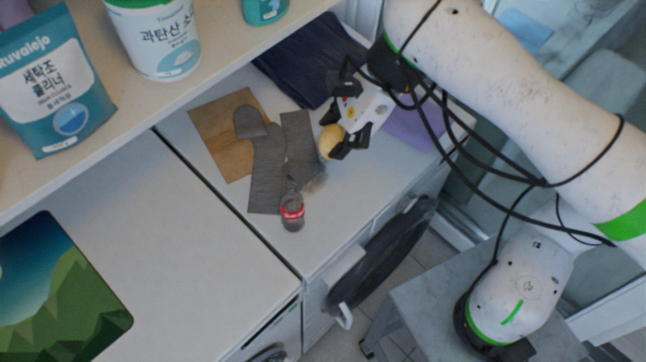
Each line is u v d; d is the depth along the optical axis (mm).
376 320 1401
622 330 1634
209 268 1032
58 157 666
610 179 574
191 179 1136
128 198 1107
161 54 682
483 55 583
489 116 626
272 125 1213
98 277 1013
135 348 947
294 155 1173
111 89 727
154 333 962
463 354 1115
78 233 1061
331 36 1299
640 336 1838
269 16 788
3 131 684
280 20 810
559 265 967
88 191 1112
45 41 556
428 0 583
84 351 941
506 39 590
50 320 967
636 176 567
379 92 803
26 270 1016
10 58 540
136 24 631
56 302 985
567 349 1128
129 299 994
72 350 941
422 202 1387
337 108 925
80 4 813
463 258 1230
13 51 539
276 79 1271
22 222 1068
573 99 591
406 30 601
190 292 1005
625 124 590
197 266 1033
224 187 1129
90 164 679
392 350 1784
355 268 1279
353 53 1273
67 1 816
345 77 817
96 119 663
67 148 673
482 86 596
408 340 1803
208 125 1209
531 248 982
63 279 1009
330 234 1079
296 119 1228
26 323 963
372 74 814
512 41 594
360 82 840
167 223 1079
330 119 938
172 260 1038
